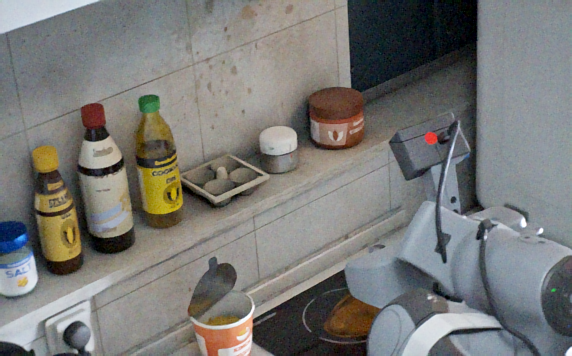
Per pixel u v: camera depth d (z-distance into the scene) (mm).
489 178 2144
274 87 2056
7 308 1728
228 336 1799
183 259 1882
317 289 2030
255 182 1936
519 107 2025
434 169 1243
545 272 1090
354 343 1896
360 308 1974
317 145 2095
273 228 1991
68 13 1743
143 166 1838
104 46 1802
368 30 2169
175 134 1947
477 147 2145
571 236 2043
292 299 2010
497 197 2146
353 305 1984
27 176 1789
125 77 1846
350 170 2068
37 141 1780
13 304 1735
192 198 1964
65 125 1803
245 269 1980
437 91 2248
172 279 1881
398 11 2204
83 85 1801
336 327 1933
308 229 2048
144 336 1882
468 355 1055
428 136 1247
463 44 2355
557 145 1990
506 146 2081
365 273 1265
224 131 2014
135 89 1866
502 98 2049
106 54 1809
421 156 1238
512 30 1974
